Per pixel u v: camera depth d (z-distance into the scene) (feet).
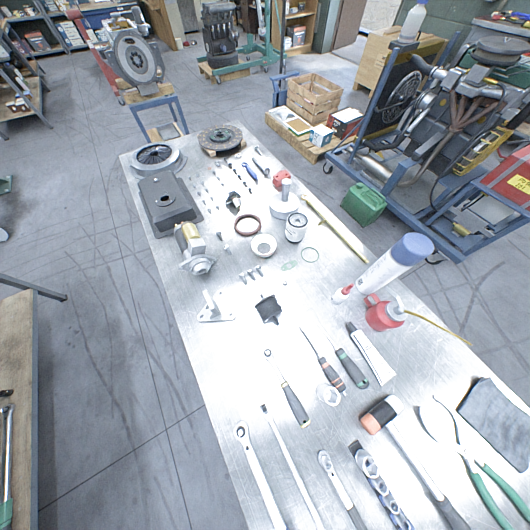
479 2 7.003
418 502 1.265
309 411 1.506
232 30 9.943
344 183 6.844
